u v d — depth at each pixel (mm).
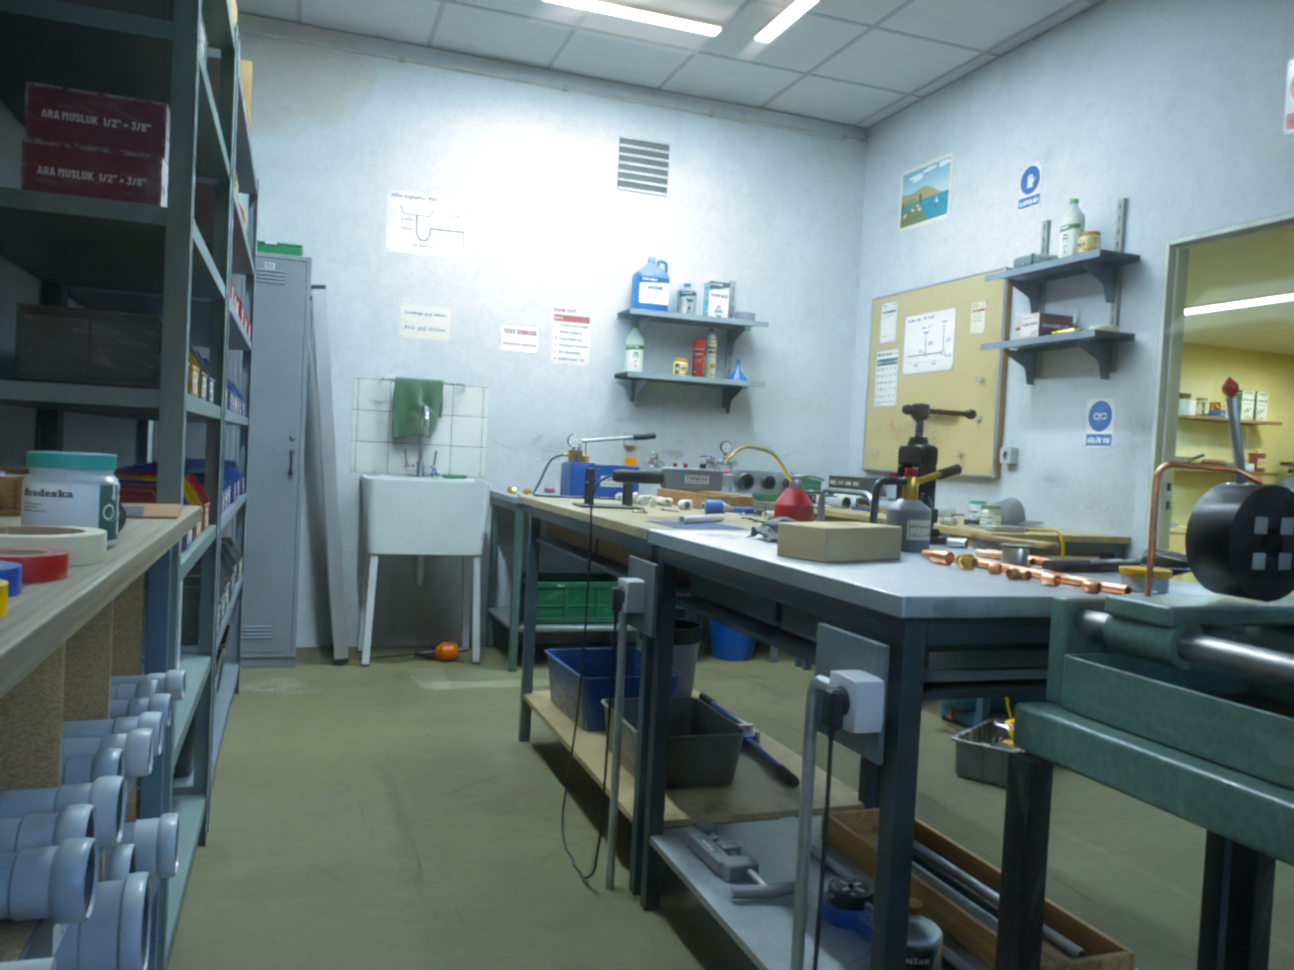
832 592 1465
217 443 2435
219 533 2500
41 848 798
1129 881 2519
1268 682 1344
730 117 5404
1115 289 3903
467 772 3093
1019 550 1759
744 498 3218
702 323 5402
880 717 1310
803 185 5591
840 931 1804
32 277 2205
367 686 4111
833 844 2196
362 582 4892
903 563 1741
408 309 4901
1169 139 3710
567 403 5195
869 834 2266
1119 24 3961
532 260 5097
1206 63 3569
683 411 5414
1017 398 4439
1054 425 4216
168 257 1573
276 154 4667
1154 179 3768
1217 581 1187
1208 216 3537
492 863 2426
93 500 927
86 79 1760
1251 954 1379
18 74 1753
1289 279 4428
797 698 4294
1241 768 1022
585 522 2784
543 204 5102
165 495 1588
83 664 1240
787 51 4703
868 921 1784
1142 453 3772
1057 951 1754
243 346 3661
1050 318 4052
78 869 782
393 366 4892
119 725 1192
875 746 1325
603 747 2857
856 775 3267
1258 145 3362
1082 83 4139
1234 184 3443
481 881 2322
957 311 4792
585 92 5131
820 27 4426
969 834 2788
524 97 5043
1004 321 4485
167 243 1572
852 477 5368
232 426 4241
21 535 799
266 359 4274
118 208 1550
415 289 4909
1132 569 1489
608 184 5212
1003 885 1270
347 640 4881
